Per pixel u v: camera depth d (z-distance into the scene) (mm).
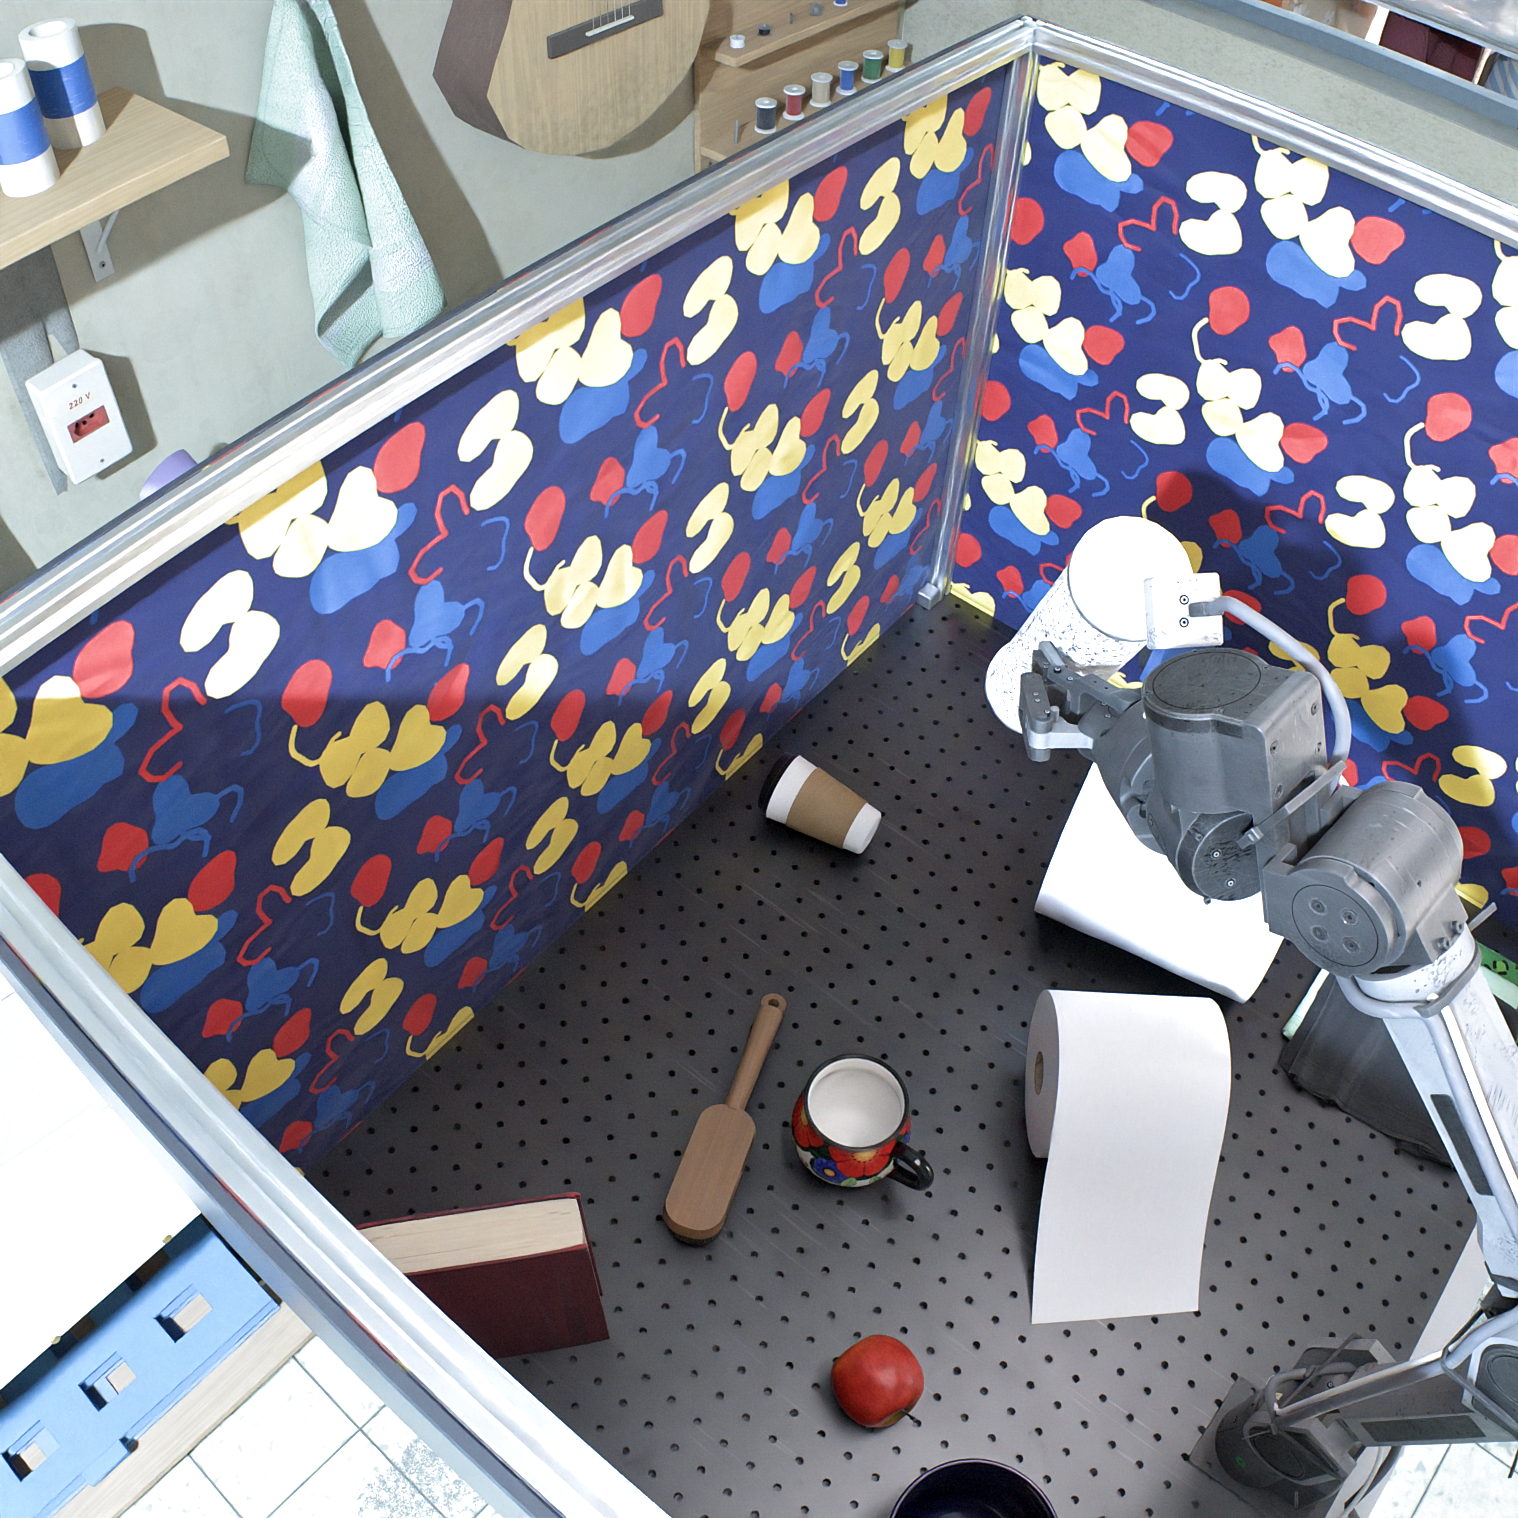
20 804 639
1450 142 1568
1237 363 1075
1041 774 1336
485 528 828
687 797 1275
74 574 589
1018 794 1320
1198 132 967
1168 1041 1008
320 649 765
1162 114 977
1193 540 1222
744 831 1288
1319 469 1083
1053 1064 1018
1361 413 1024
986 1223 1052
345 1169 1070
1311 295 990
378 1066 1072
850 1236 1046
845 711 1382
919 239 1061
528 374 782
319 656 768
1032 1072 1091
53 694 623
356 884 917
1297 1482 825
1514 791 1135
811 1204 1062
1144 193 1033
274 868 835
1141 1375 974
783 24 1749
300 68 1208
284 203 1375
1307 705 561
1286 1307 1004
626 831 1210
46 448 1306
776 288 939
